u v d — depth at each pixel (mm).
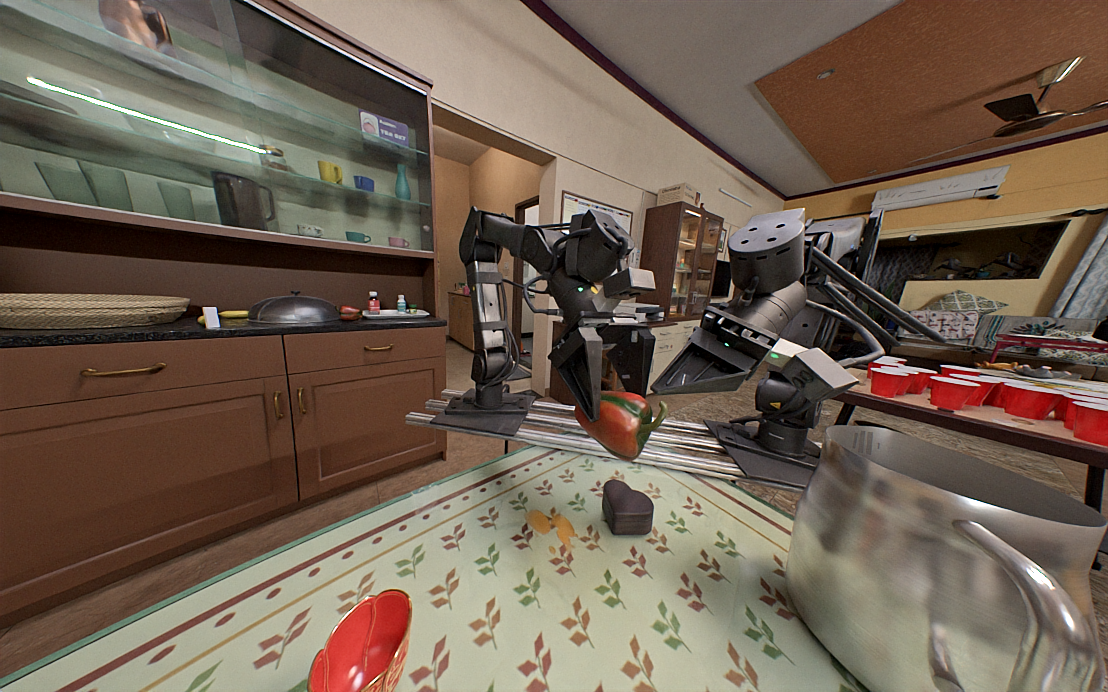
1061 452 998
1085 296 3634
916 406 1183
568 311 356
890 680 248
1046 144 3799
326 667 220
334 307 1335
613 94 2430
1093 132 3655
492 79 1806
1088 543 208
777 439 510
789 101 2777
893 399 1304
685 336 3239
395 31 1490
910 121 3189
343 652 233
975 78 2681
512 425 571
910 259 5584
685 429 628
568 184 2323
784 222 292
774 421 516
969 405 1304
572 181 2342
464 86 1715
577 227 343
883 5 2004
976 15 2138
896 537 237
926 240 5549
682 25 2037
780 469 484
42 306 872
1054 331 3576
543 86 2025
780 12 1982
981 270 4091
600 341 295
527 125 2000
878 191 4492
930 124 3269
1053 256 3793
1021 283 3912
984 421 1094
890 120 3147
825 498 276
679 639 276
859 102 2842
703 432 621
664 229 2849
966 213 4124
